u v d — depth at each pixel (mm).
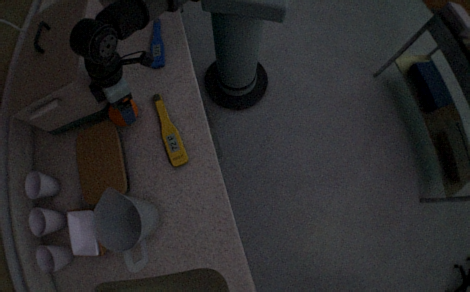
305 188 1369
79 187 477
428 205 1324
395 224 1298
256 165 1403
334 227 1305
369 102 1528
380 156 1423
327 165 1406
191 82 547
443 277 1152
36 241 408
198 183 486
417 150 1437
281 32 1673
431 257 1213
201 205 474
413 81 1257
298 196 1356
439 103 1143
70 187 477
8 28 408
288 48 1631
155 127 517
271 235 1297
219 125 1466
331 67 1596
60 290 403
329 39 1671
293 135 1454
